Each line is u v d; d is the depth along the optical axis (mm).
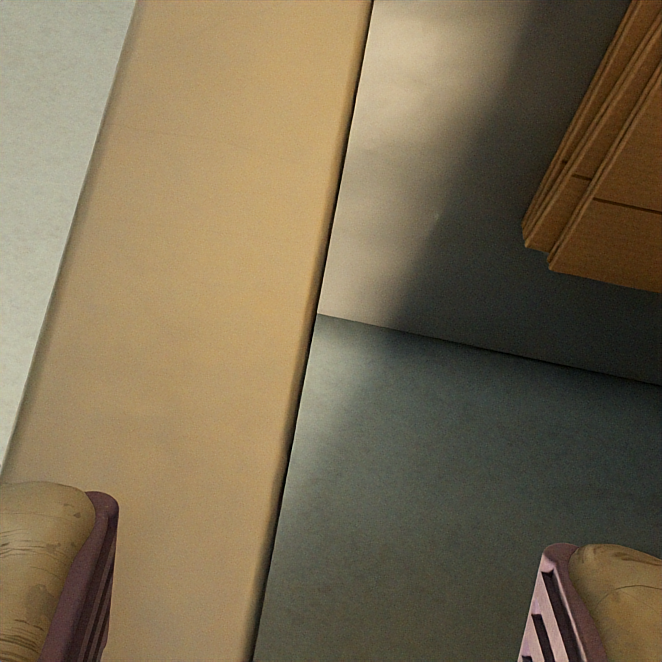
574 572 118
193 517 147
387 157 665
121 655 139
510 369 835
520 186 669
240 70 173
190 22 176
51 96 872
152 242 161
